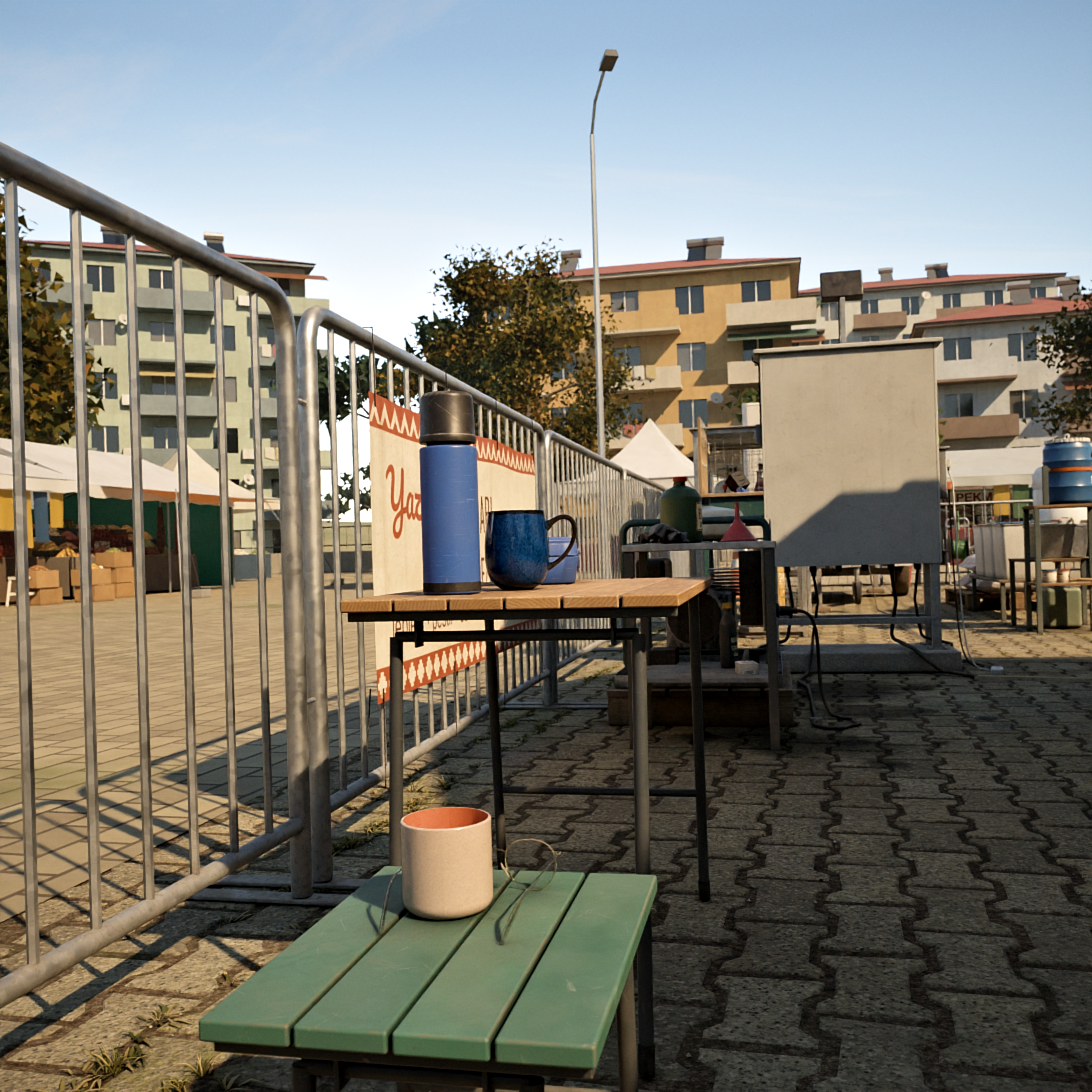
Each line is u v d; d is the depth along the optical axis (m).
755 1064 1.265
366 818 2.506
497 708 1.901
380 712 2.337
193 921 1.828
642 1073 1.241
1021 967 1.536
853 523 5.037
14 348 1.237
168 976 1.589
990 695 4.170
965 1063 1.255
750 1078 1.233
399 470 2.429
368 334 2.276
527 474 3.792
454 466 1.378
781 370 5.103
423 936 0.880
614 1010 0.753
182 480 1.573
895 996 1.442
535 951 0.840
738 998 1.453
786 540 5.102
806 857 2.093
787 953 1.606
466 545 1.384
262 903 1.921
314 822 1.986
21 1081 1.280
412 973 0.803
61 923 1.844
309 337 1.988
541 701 4.360
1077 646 5.892
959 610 9.065
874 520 5.018
